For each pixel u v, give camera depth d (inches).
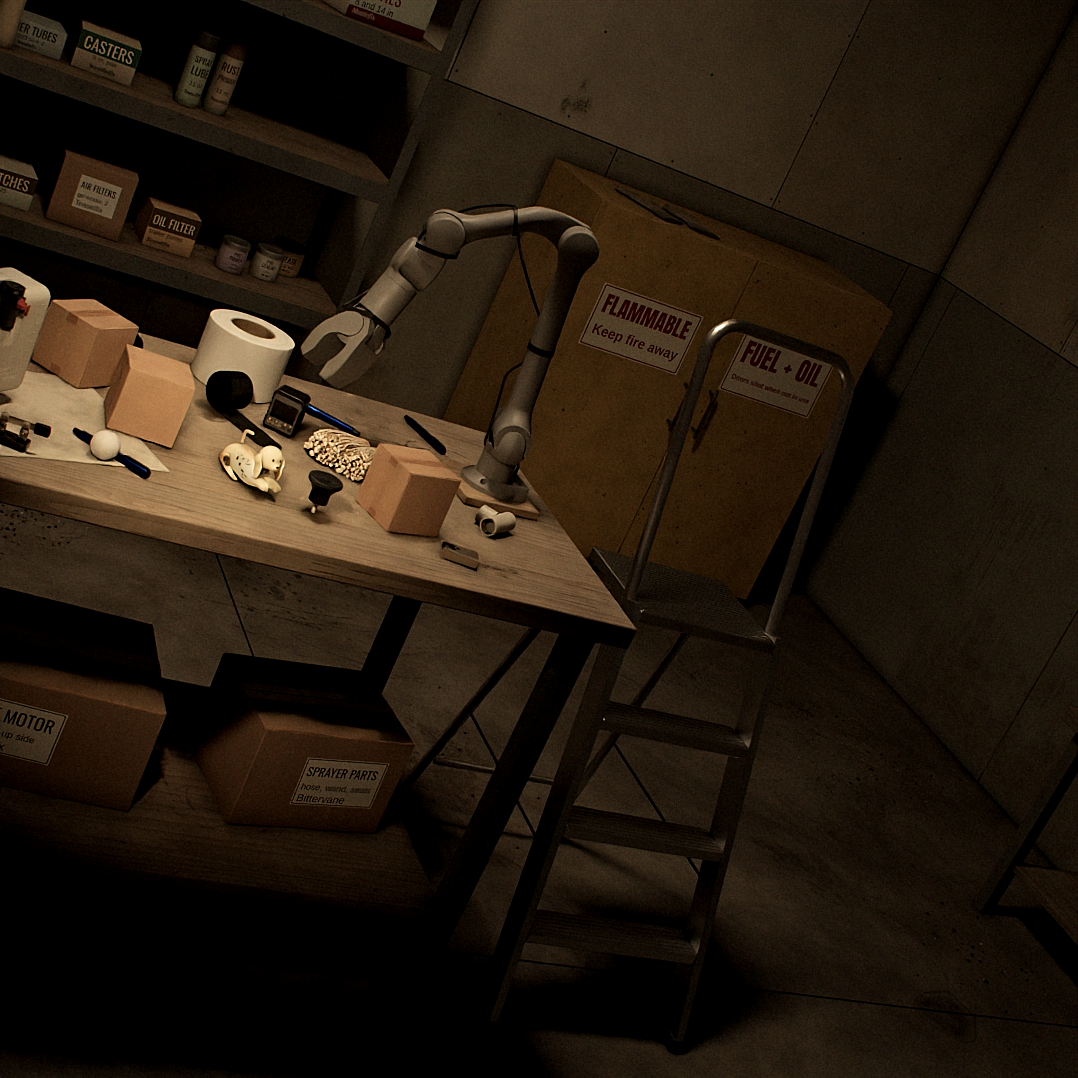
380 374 215.75
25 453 93.95
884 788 194.77
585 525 214.42
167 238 185.47
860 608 235.84
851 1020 145.77
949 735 215.05
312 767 117.82
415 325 214.21
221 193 198.19
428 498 106.48
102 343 105.27
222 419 111.59
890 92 221.11
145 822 112.98
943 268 237.03
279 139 183.93
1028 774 201.96
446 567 105.06
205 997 113.49
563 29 202.65
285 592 174.70
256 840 116.60
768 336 122.88
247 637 162.39
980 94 225.71
